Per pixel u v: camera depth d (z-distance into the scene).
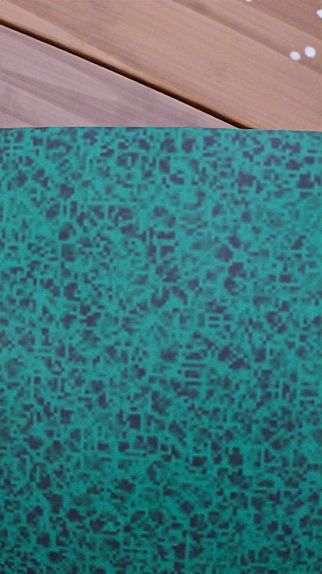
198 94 0.276
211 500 0.079
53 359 0.081
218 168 0.079
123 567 0.080
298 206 0.079
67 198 0.081
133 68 0.271
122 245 0.081
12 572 0.082
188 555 0.080
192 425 0.080
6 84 0.260
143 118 0.271
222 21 0.279
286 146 0.079
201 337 0.080
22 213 0.082
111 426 0.081
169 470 0.080
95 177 0.081
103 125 0.267
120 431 0.081
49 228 0.082
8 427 0.082
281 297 0.079
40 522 0.082
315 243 0.078
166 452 0.080
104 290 0.081
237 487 0.079
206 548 0.079
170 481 0.080
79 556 0.081
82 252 0.081
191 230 0.080
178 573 0.080
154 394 0.080
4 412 0.082
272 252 0.079
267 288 0.079
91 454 0.081
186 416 0.080
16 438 0.082
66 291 0.081
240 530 0.079
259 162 0.079
